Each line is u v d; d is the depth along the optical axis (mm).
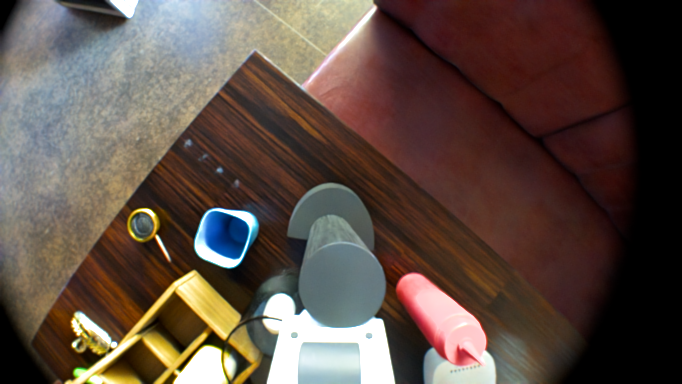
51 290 1234
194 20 1288
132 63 1289
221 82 1260
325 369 139
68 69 1307
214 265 450
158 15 1300
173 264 453
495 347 420
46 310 1229
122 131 1268
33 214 1265
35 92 1309
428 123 753
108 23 1312
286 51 1256
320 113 459
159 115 1264
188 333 436
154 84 1275
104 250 460
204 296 411
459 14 589
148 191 463
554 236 716
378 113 759
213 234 399
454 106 751
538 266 712
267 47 1261
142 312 450
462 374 380
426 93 757
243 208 454
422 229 439
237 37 1271
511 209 724
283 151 457
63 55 1314
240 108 465
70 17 1329
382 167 448
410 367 424
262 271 446
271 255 447
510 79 624
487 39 598
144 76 1281
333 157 453
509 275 427
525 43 529
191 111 1257
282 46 1258
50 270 1241
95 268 459
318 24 1258
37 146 1287
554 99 572
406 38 767
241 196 455
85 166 1266
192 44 1280
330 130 456
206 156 462
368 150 451
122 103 1277
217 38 1276
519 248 716
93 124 1278
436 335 279
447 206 733
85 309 455
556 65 519
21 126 1301
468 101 749
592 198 715
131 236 459
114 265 458
